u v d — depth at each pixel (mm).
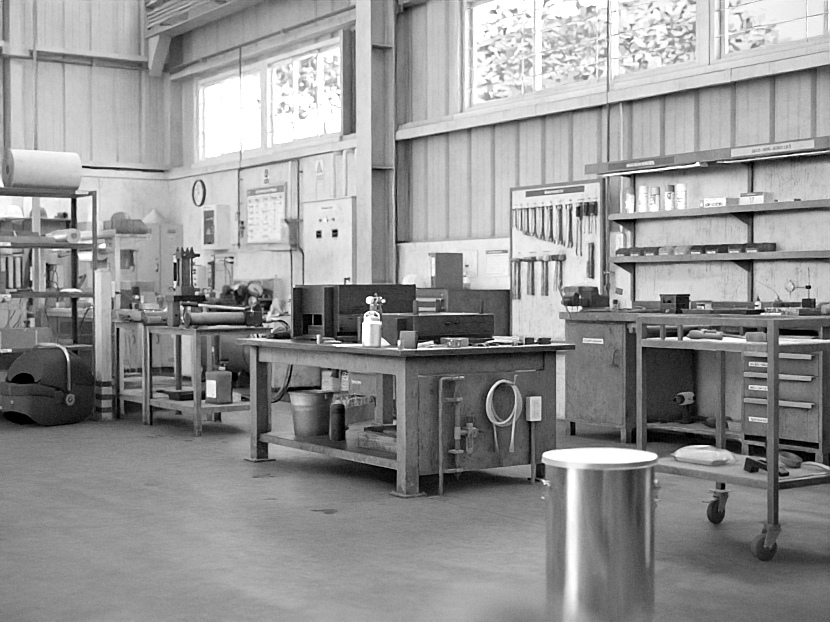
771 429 4777
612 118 9704
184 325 9220
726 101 8772
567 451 4045
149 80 16100
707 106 8915
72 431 9244
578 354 8784
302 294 7514
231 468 7326
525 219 10257
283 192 13551
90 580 4529
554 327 9979
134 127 15997
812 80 8191
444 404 6417
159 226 15507
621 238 9346
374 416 10035
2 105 15086
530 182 10513
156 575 4604
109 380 9968
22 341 10124
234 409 9038
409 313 7025
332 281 12175
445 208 11509
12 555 4957
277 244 13709
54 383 9559
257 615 4038
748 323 4862
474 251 10866
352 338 7229
